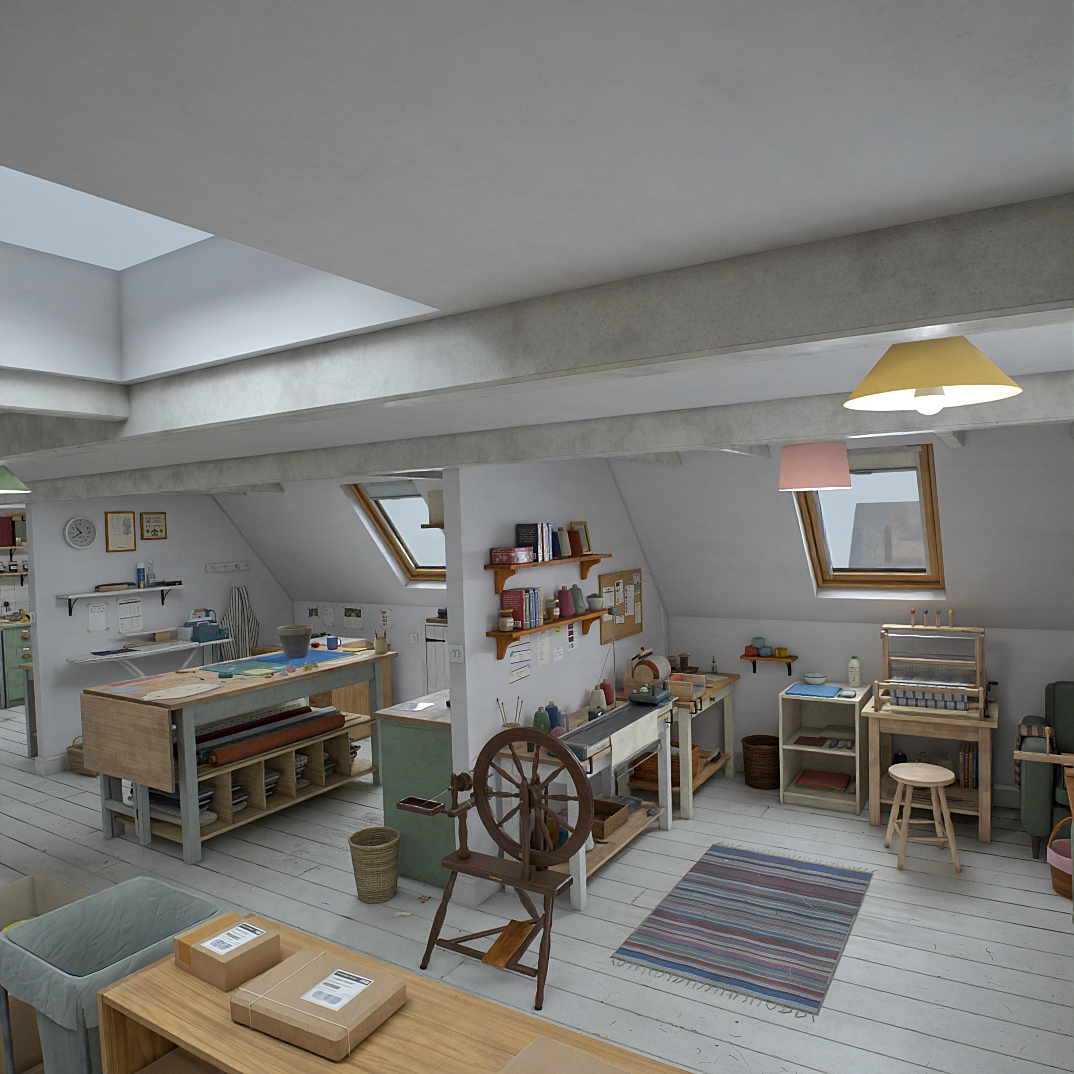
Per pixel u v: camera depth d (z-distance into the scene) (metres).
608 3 0.609
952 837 3.867
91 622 6.200
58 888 2.452
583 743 3.676
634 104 0.765
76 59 0.651
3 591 8.707
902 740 4.993
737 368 2.182
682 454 4.731
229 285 1.825
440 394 1.574
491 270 1.269
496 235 1.113
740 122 0.805
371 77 0.703
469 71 0.699
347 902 3.773
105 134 0.781
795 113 0.789
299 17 0.613
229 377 1.897
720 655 5.618
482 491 3.829
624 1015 2.834
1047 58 0.690
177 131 0.783
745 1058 2.574
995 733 4.710
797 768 5.215
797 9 0.621
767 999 2.888
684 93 0.747
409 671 7.175
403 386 1.605
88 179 0.880
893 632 5.001
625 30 0.645
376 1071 1.422
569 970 3.141
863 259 1.134
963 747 4.700
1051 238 1.009
